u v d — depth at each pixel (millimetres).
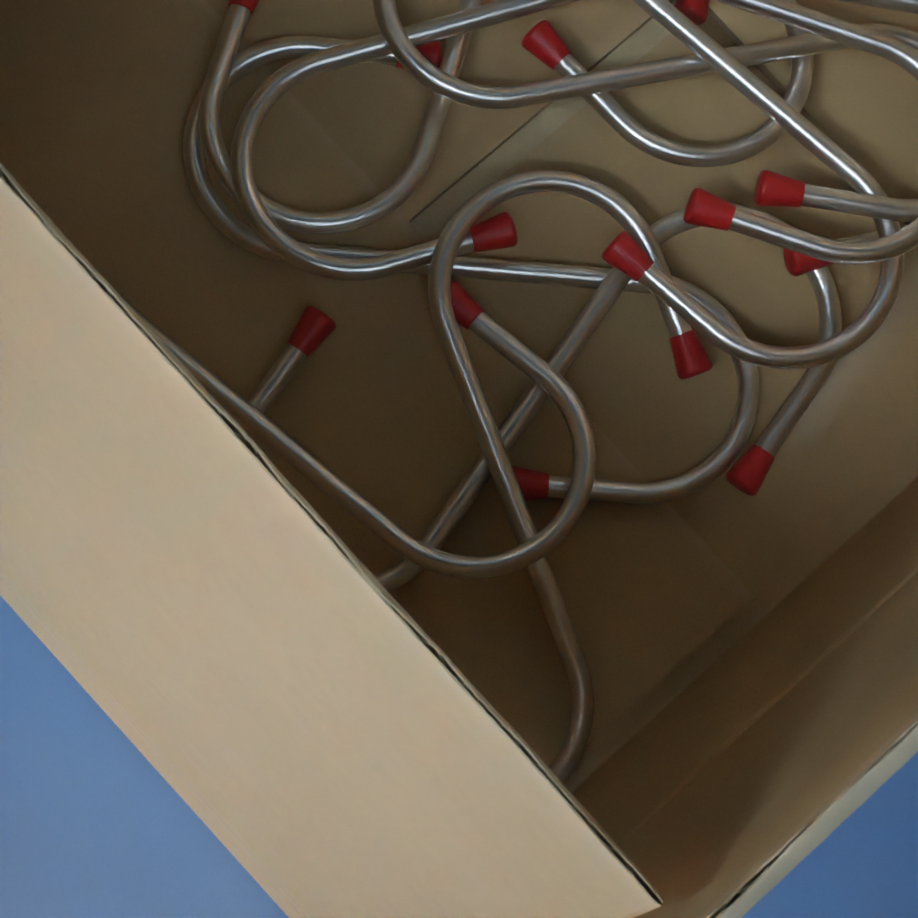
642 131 602
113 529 373
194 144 600
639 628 597
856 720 348
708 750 462
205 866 587
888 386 617
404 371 602
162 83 608
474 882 354
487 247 591
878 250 578
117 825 587
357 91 617
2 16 607
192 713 403
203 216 604
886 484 613
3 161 601
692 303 583
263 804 406
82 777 588
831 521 610
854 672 397
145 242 601
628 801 490
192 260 602
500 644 593
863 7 628
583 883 324
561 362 594
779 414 597
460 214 585
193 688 394
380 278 605
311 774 378
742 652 570
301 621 339
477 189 620
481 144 618
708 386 613
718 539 607
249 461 316
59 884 583
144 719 425
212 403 316
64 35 608
